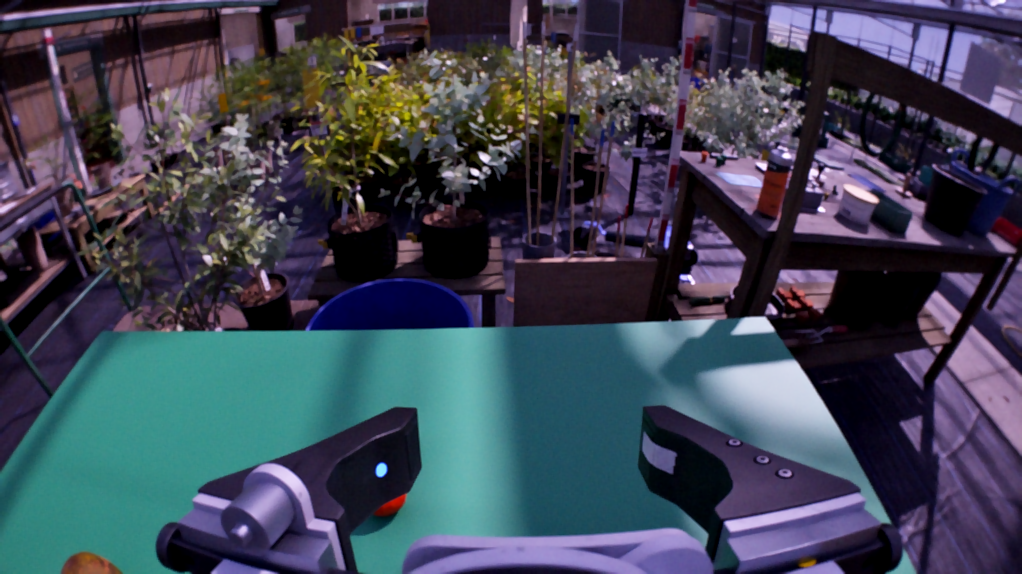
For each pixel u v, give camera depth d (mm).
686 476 125
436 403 609
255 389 612
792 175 846
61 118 3716
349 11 13176
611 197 3147
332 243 1358
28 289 1804
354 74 1085
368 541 434
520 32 7811
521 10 7240
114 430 506
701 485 116
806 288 1719
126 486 433
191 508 431
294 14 9805
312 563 73
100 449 472
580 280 1465
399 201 3017
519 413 597
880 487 1143
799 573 65
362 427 140
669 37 10897
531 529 455
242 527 67
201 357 662
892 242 976
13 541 307
